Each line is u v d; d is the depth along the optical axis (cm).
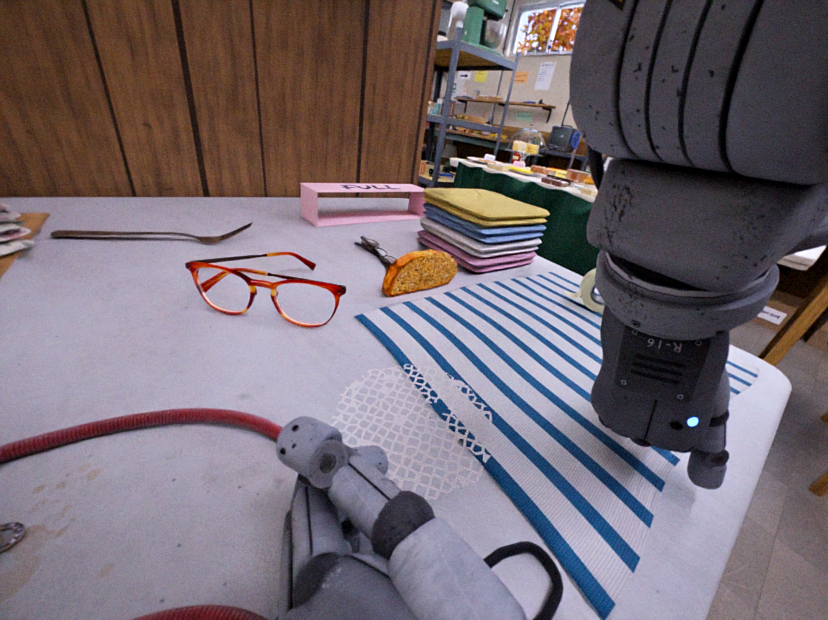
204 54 50.0
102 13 42.3
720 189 10.3
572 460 20.6
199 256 37.4
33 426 17.2
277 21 53.2
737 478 21.4
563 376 28.1
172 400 20.0
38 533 13.3
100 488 15.1
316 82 60.7
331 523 9.5
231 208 54.3
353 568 7.8
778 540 95.2
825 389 174.6
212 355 23.9
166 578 12.7
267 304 30.9
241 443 18.3
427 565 7.5
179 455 17.1
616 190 13.2
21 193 45.6
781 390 31.6
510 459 19.9
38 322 24.0
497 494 18.0
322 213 59.8
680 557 16.5
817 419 150.0
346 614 6.9
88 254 33.9
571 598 14.3
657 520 18.0
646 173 12.2
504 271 48.2
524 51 421.5
